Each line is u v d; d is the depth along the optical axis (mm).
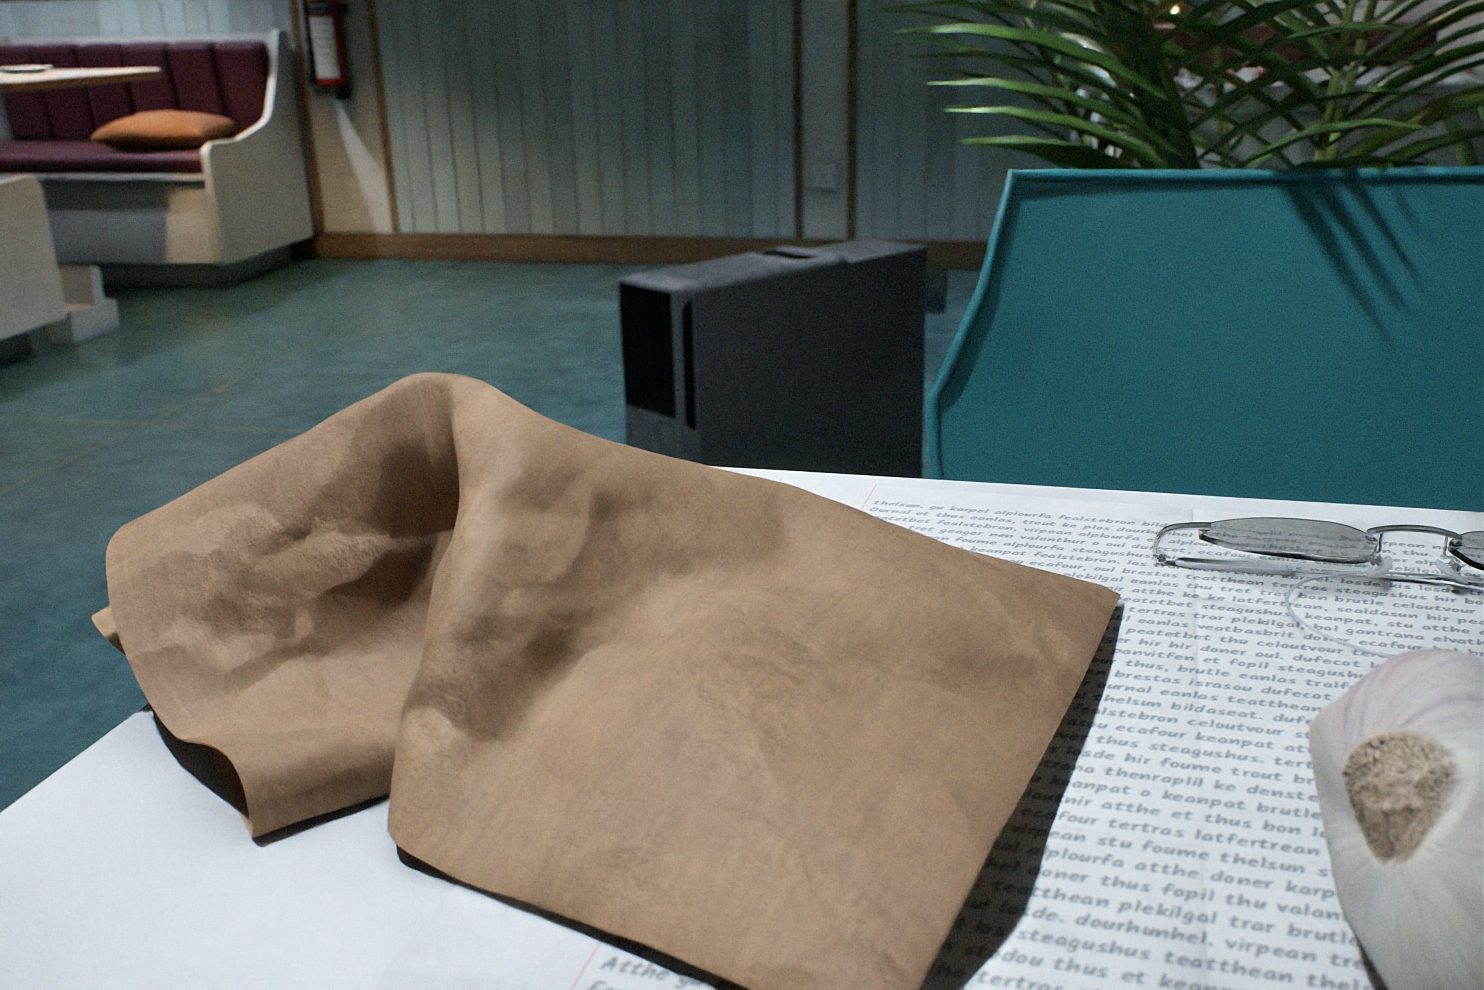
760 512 369
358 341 3995
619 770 282
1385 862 237
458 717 300
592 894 266
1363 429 903
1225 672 364
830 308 2395
